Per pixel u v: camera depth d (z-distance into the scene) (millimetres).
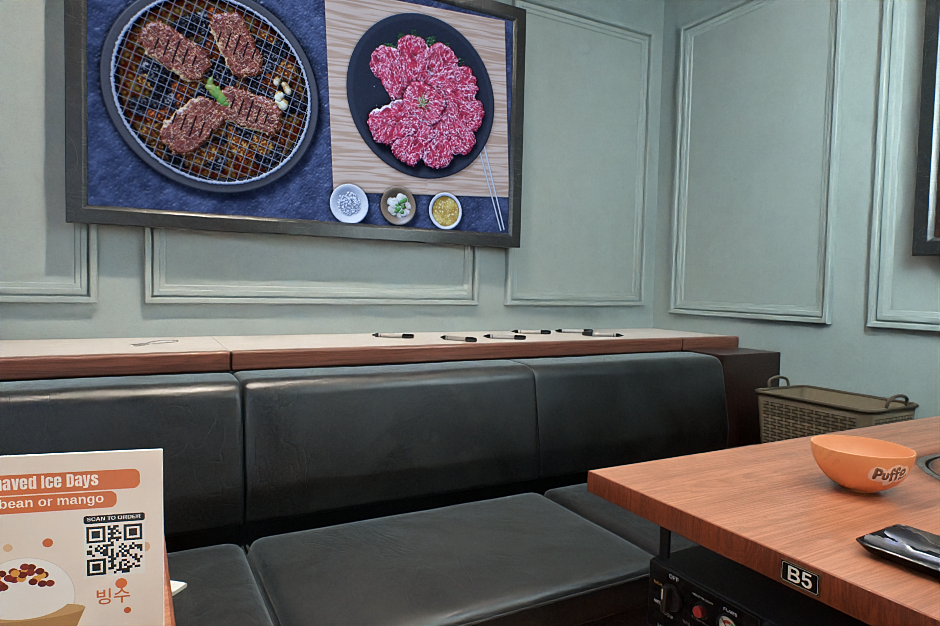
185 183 1993
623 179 2956
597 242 2900
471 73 2463
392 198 2331
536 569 1341
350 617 1134
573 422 1952
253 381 1533
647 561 1408
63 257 1906
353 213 2263
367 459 1627
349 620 1125
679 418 2172
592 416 1991
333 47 2197
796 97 2421
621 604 1341
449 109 2425
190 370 1625
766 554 819
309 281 2269
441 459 1727
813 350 2362
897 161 2099
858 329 2215
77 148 1836
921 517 939
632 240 3003
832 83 2282
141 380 1470
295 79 2140
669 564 1064
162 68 1945
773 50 2507
